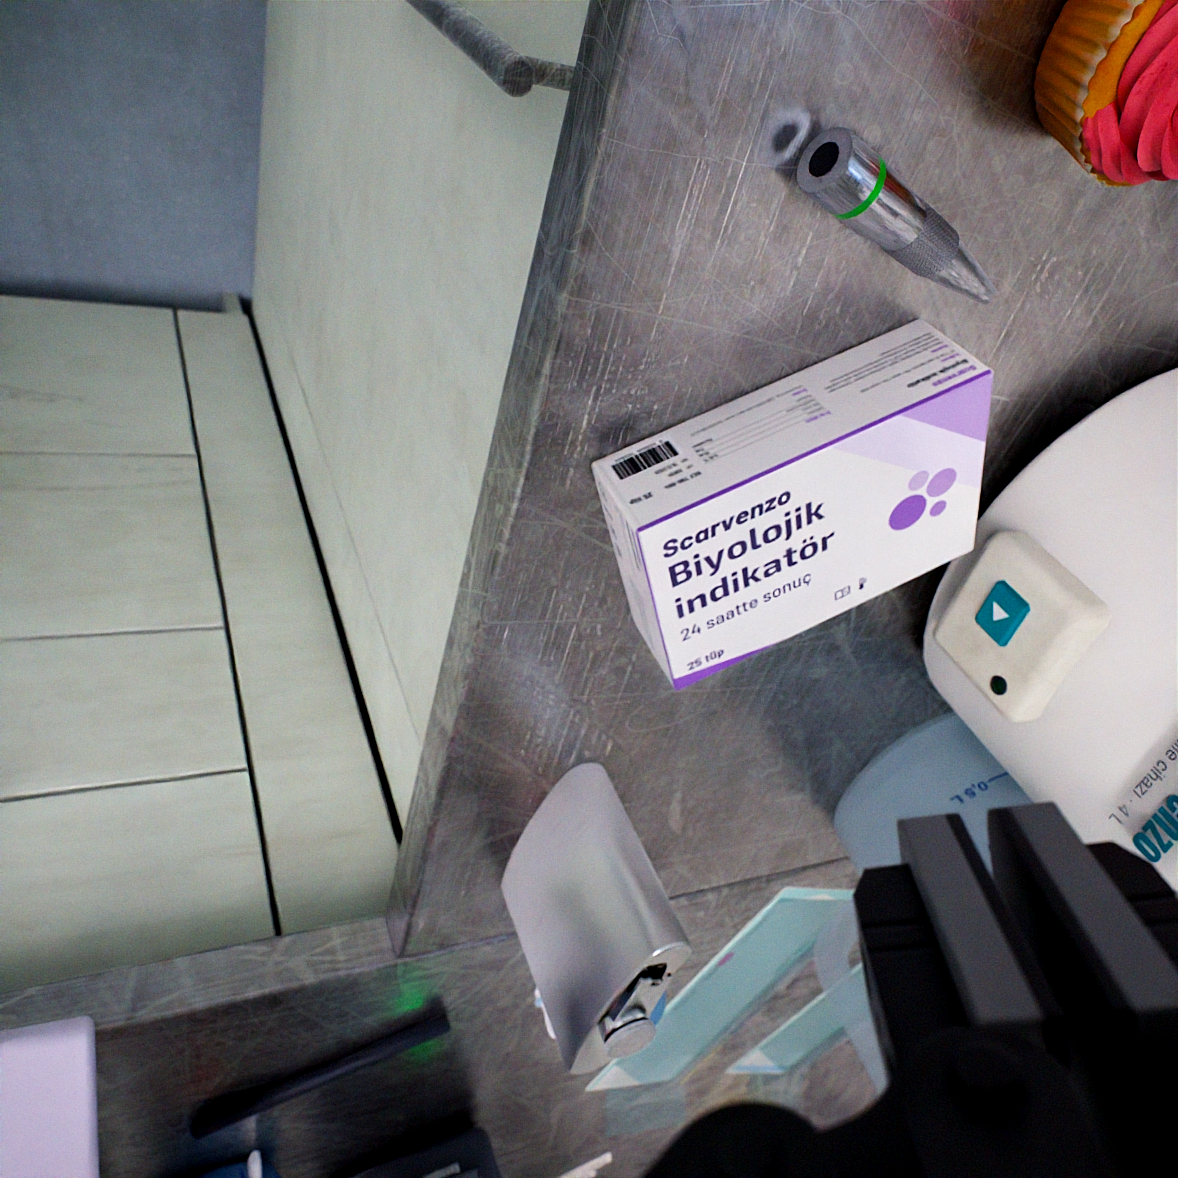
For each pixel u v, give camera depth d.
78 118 0.974
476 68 0.419
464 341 0.446
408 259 0.521
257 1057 0.487
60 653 0.619
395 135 0.534
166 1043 0.447
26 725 0.570
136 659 0.631
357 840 0.566
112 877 0.509
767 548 0.325
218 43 0.980
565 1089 0.676
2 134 0.958
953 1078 0.071
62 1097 0.372
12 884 0.493
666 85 0.254
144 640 0.646
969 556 0.410
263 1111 0.506
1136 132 0.272
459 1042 0.565
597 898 0.398
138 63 0.964
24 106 0.951
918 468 0.329
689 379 0.318
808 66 0.266
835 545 0.338
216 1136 0.523
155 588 0.688
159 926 0.495
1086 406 0.402
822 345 0.331
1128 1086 0.078
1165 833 0.339
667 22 0.244
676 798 0.484
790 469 0.305
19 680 0.594
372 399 0.601
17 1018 0.416
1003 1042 0.075
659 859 0.517
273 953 0.469
